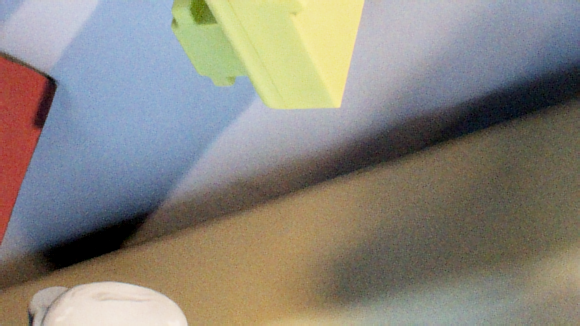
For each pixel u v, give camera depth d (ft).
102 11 0.930
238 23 0.756
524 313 0.815
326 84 0.779
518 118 0.870
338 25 0.796
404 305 0.853
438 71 0.903
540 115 0.857
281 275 0.940
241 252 0.982
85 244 1.161
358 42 0.898
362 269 0.889
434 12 0.862
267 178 1.034
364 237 0.904
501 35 0.865
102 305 0.425
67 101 1.015
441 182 0.882
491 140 0.871
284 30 0.752
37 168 1.090
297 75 0.778
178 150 1.031
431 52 0.890
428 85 0.915
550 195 0.814
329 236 0.928
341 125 0.967
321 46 0.774
